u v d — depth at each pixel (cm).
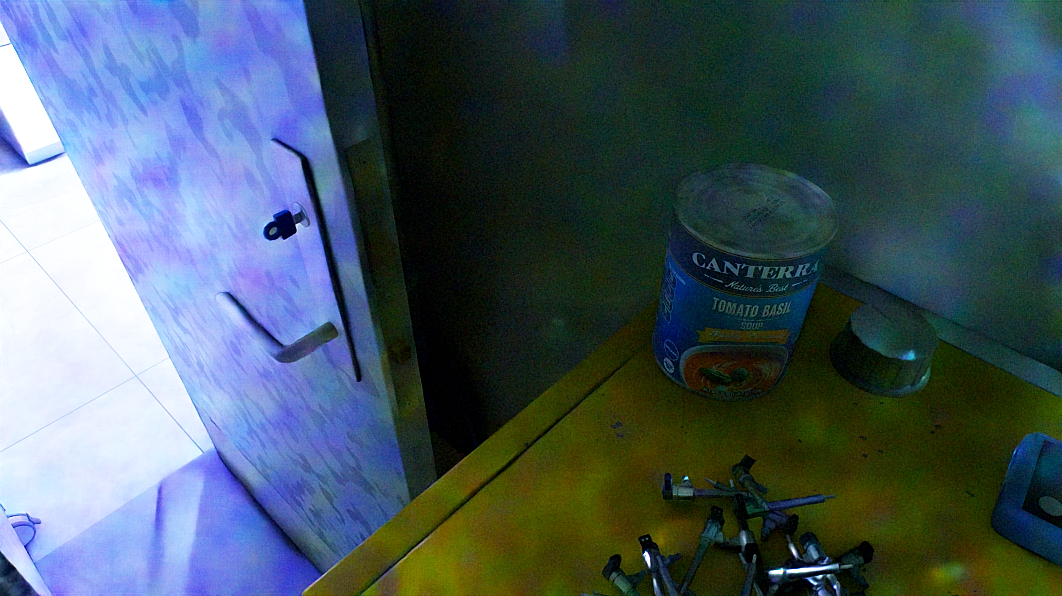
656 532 37.2
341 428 84.1
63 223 248.0
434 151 82.9
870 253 50.7
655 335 45.7
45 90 103.7
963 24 39.7
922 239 47.5
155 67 66.4
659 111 57.4
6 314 214.4
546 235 76.0
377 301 60.0
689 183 41.3
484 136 74.9
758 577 34.0
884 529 37.2
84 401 189.4
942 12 40.1
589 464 40.3
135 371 197.1
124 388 192.6
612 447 41.2
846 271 52.8
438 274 97.3
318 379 80.6
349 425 81.2
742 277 37.2
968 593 34.7
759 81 50.0
